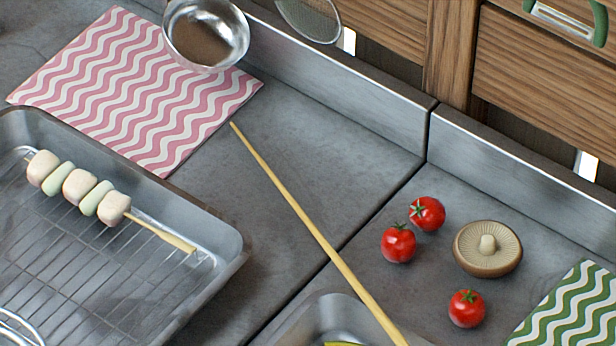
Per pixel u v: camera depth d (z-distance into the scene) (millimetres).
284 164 1488
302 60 1515
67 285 1393
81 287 1392
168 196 1417
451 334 1366
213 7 1537
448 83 1440
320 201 1460
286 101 1539
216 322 1373
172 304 1380
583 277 1400
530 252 1423
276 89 1549
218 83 1549
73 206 1428
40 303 1381
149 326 1365
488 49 1393
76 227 1434
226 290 1395
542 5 1255
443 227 1441
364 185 1472
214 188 1469
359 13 1469
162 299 1364
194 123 1516
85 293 1387
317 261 1416
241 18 1528
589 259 1418
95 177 1427
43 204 1451
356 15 1473
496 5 1367
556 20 1253
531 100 1397
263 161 1470
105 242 1423
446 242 1430
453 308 1357
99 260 1411
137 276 1399
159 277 1399
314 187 1470
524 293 1394
